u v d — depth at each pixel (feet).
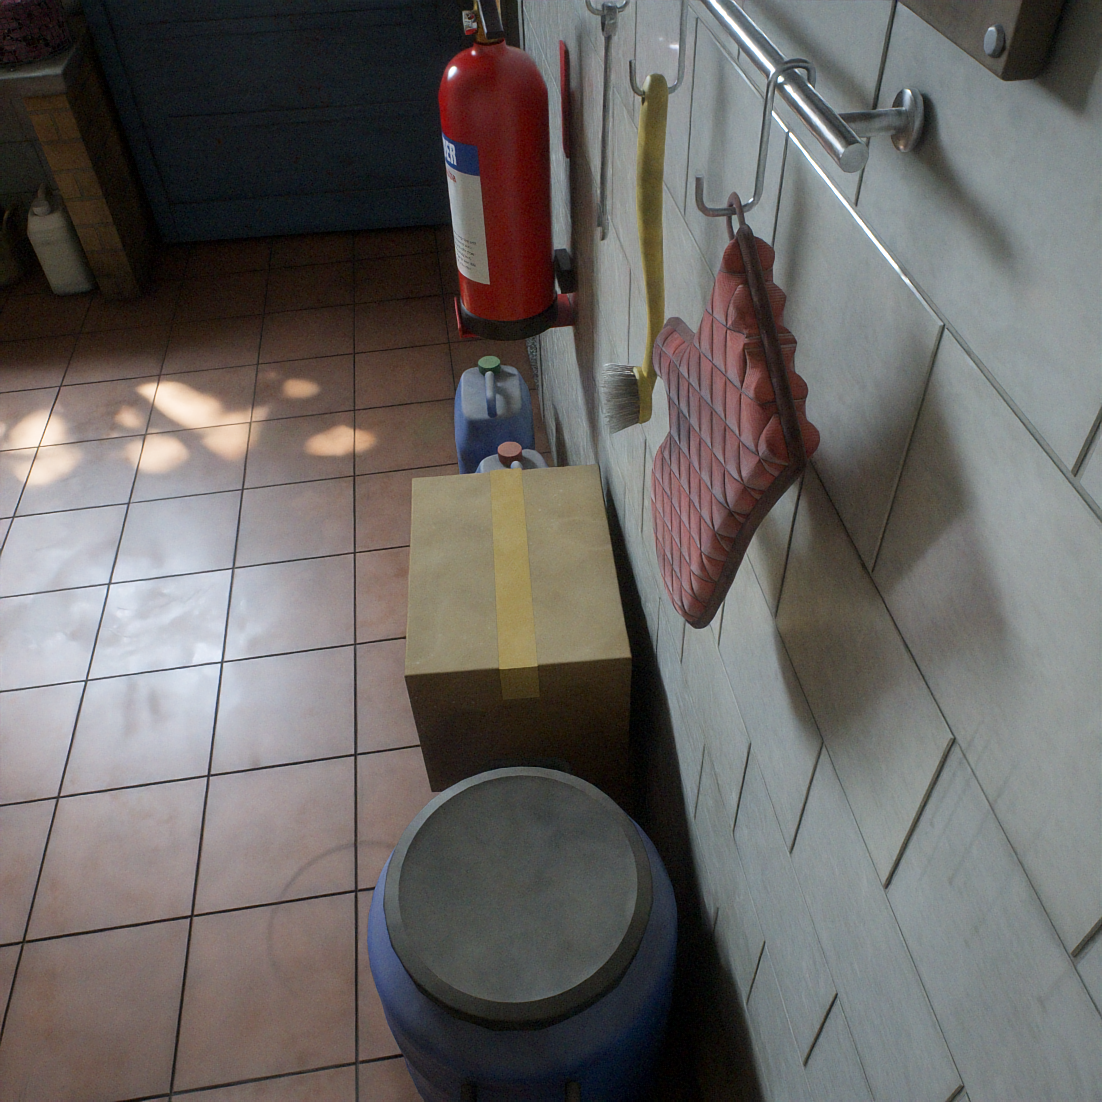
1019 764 1.239
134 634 6.182
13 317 8.963
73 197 8.394
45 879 5.022
